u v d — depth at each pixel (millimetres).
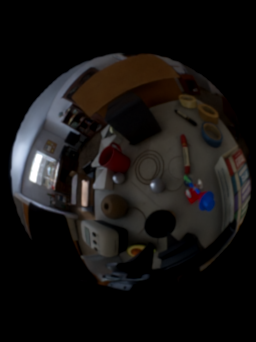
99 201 402
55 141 2276
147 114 240
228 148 130
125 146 411
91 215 1543
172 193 241
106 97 313
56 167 2126
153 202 266
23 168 697
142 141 363
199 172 206
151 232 141
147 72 155
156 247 197
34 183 1242
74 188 1367
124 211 274
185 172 222
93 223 269
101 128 2368
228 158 101
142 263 61
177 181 243
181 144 263
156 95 361
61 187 1940
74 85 628
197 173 210
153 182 243
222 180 125
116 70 148
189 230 166
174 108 316
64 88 604
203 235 125
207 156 196
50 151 2057
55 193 1880
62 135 2456
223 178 117
